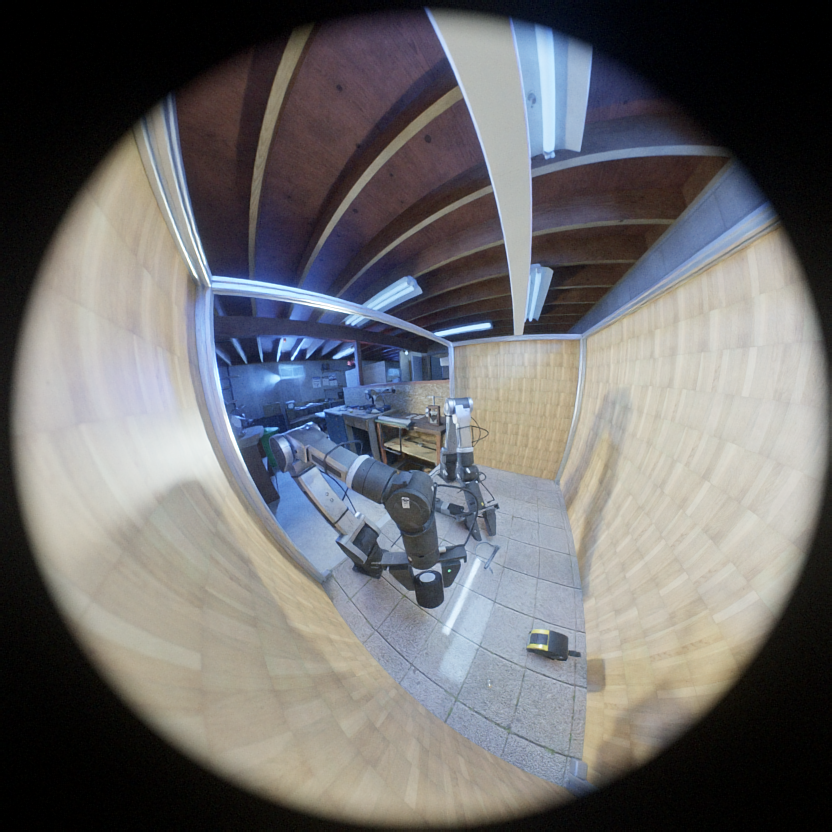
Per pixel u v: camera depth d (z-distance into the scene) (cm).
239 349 160.6
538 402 54.5
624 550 10.4
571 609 12.2
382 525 45.0
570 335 38.4
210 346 9.2
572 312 129.7
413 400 178.9
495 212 47.8
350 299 157.6
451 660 10.1
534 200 32.4
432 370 424.5
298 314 158.3
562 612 12.5
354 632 14.3
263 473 117.0
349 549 23.1
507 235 10.1
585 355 37.0
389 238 64.3
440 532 41.5
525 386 56.3
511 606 17.6
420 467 178.1
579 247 47.9
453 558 18.4
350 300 160.0
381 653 11.3
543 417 54.4
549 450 55.2
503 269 89.8
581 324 134.7
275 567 11.1
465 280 112.4
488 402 68.6
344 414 192.1
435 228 66.7
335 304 23.1
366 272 111.8
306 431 22.2
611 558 12.2
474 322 218.7
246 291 10.9
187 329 5.7
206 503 5.7
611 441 23.0
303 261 69.7
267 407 279.8
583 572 17.3
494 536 37.0
